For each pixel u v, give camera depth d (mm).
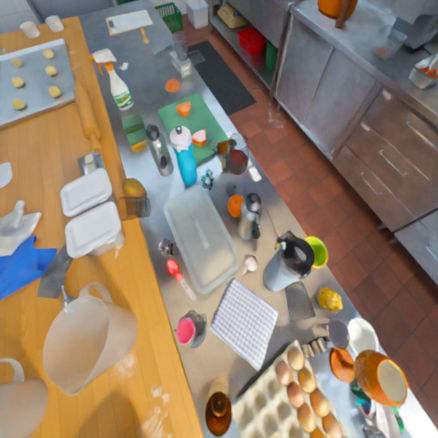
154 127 660
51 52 1144
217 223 720
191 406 500
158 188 780
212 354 548
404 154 1218
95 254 638
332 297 557
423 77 1053
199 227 712
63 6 2577
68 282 623
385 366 431
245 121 2191
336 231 1640
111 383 517
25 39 1240
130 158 843
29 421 482
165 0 3028
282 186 1824
